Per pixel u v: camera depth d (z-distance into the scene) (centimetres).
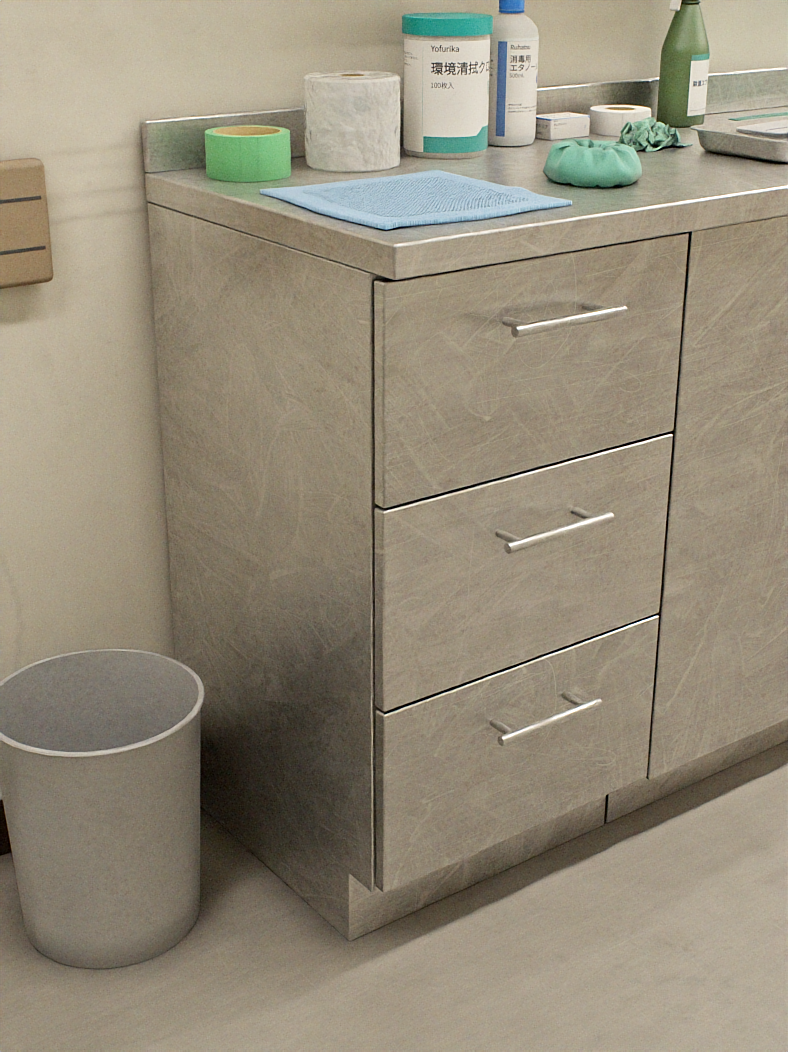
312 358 153.9
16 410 175.3
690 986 170.1
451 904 183.9
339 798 170.7
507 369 153.9
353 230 143.6
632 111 203.8
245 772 189.4
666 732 190.1
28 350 173.9
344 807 170.2
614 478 169.1
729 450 179.9
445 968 172.8
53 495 181.7
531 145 195.8
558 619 170.9
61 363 176.9
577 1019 165.0
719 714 195.9
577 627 173.3
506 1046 161.0
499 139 193.8
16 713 176.7
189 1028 163.4
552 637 171.2
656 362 167.2
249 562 175.5
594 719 180.5
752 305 174.0
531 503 162.2
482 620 163.4
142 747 161.8
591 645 175.8
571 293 156.0
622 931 179.2
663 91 211.4
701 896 185.6
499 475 158.0
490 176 173.0
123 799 163.3
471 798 171.5
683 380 170.9
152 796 165.3
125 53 169.6
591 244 152.8
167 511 190.6
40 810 163.8
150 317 182.1
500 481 158.5
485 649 165.1
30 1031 162.8
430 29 178.5
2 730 173.7
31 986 169.6
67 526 184.3
